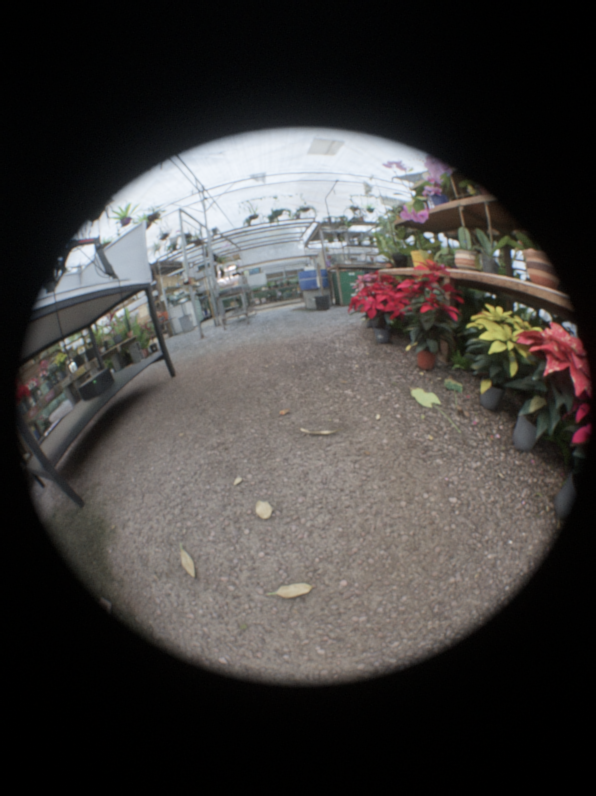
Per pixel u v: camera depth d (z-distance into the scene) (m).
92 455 0.726
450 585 0.214
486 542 0.257
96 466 0.653
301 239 6.084
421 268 0.668
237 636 0.184
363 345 1.442
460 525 0.331
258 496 0.525
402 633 0.155
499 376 0.500
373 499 0.470
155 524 0.433
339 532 0.410
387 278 1.634
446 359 1.036
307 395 0.945
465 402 0.722
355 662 0.116
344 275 3.123
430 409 0.729
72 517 0.349
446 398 0.771
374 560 0.331
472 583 0.189
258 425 0.802
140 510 0.470
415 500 0.436
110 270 0.634
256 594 0.287
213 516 0.472
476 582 0.185
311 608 0.254
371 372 1.059
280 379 1.123
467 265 0.630
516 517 0.257
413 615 0.186
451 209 0.584
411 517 0.399
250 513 0.479
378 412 0.763
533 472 0.330
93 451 0.766
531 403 0.321
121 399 1.396
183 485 0.572
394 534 0.371
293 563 0.355
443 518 0.367
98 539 0.320
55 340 0.648
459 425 0.620
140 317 6.588
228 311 7.486
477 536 0.283
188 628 0.175
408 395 0.834
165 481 0.586
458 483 0.431
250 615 0.238
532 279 0.285
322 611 0.245
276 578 0.323
